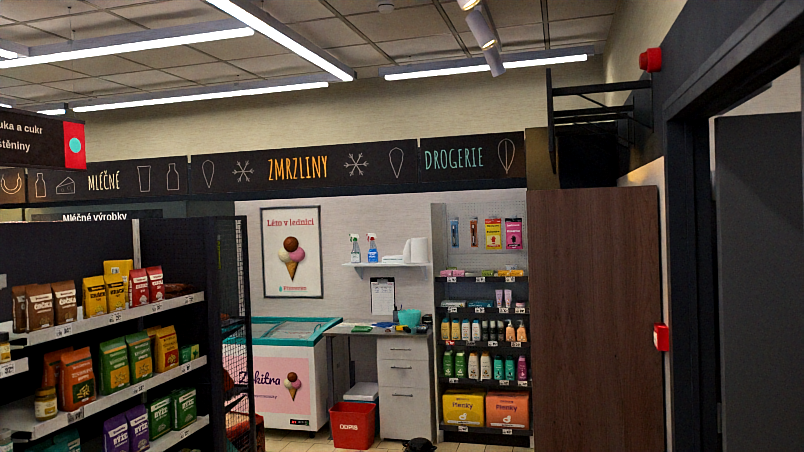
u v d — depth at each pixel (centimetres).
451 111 498.2
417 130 506.8
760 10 103.6
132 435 244.1
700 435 196.1
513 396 447.8
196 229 295.1
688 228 195.2
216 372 290.6
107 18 342.0
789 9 90.8
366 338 516.2
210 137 562.6
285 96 539.9
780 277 184.8
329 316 534.4
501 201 483.4
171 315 300.6
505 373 449.4
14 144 286.8
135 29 363.3
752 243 186.4
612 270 221.7
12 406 223.7
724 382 189.8
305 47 369.7
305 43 369.9
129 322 293.2
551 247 227.6
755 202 185.9
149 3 320.7
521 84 481.8
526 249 479.0
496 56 365.4
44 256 246.3
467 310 452.4
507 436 446.4
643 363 219.7
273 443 469.8
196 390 297.9
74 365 217.1
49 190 524.6
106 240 280.1
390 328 478.2
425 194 506.6
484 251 488.4
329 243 532.3
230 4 286.1
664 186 207.9
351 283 527.6
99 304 228.1
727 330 188.9
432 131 503.2
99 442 263.1
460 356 457.4
